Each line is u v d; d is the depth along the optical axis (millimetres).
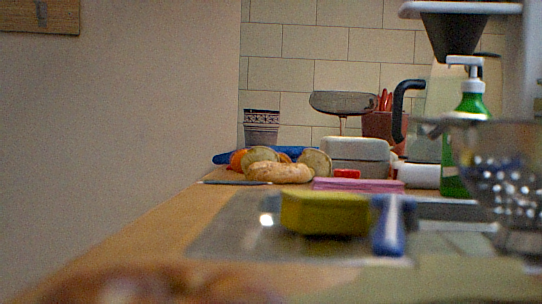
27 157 2831
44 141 2826
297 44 2802
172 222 1141
